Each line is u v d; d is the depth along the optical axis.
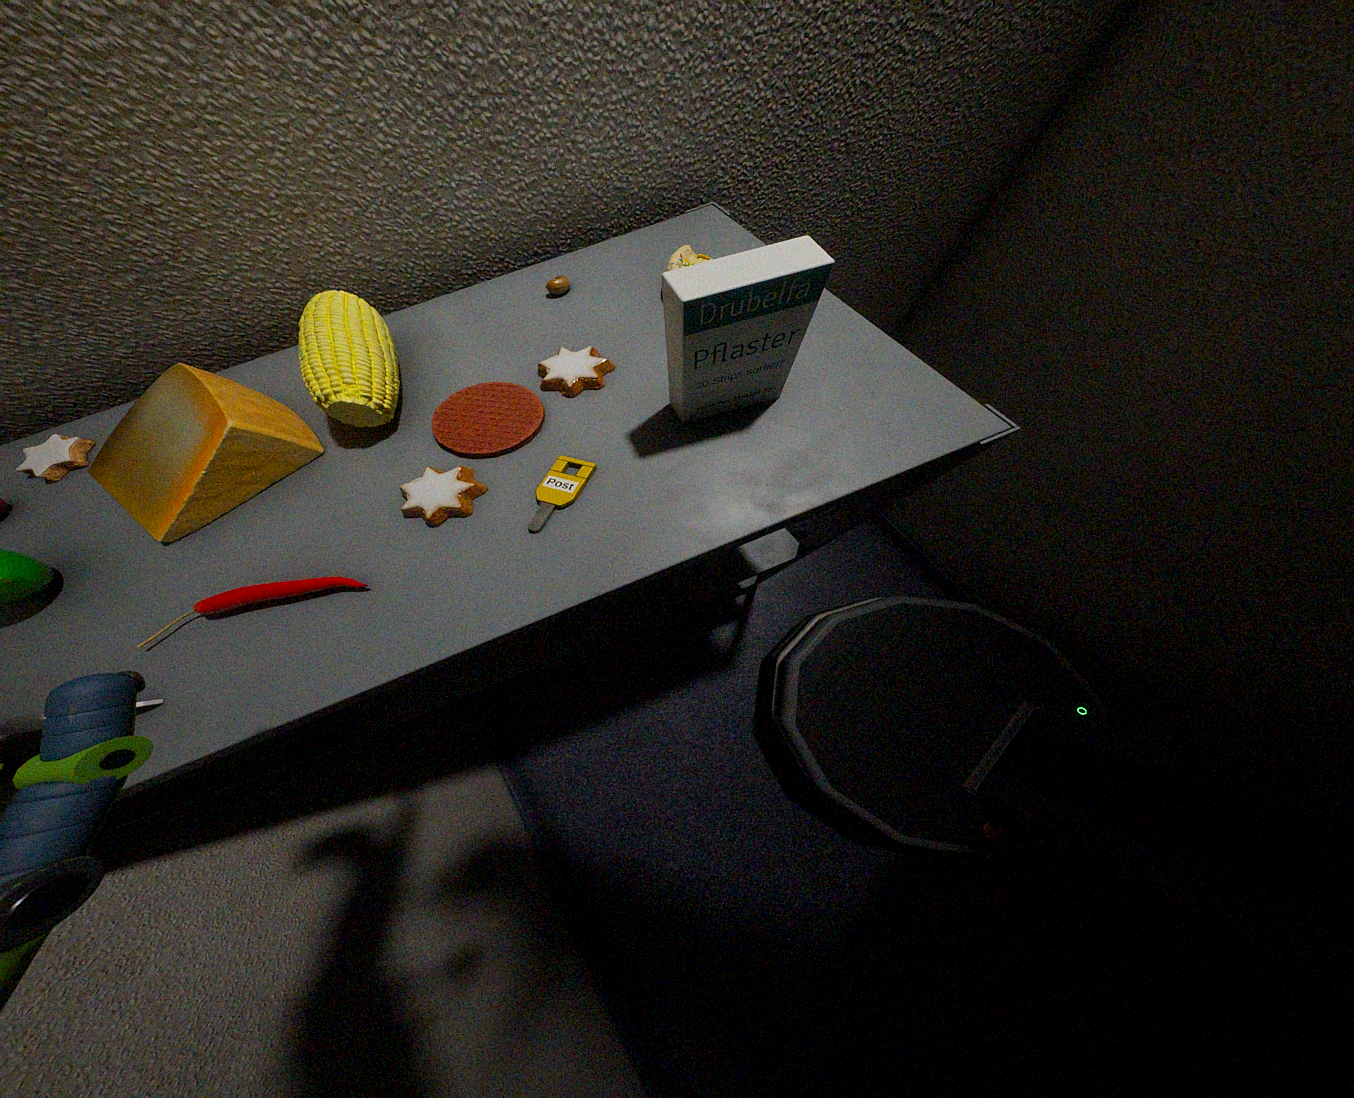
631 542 0.224
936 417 0.239
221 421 0.217
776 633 1.021
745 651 1.011
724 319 0.172
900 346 0.261
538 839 0.853
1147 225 0.397
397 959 0.493
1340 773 0.541
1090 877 0.800
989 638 0.742
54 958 0.298
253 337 0.305
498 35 0.215
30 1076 0.265
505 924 0.660
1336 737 0.520
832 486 0.227
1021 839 0.629
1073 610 0.743
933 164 0.402
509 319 0.298
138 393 0.310
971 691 0.710
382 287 0.308
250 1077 0.342
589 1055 0.644
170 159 0.211
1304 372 0.372
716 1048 0.750
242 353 0.313
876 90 0.316
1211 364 0.417
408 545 0.234
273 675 0.211
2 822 0.095
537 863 0.819
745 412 0.251
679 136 0.292
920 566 1.049
